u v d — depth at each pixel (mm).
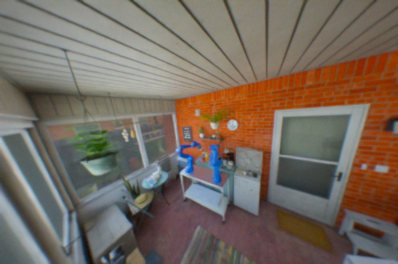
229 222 1881
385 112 1154
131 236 1535
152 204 2425
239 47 749
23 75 847
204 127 2759
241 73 1323
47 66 753
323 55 1023
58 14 407
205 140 2848
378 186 1303
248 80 1707
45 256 702
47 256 721
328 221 1683
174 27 521
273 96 1718
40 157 1290
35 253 679
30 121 1218
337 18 566
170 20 480
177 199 2497
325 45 837
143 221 2050
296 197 1879
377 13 558
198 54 788
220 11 460
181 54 766
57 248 766
